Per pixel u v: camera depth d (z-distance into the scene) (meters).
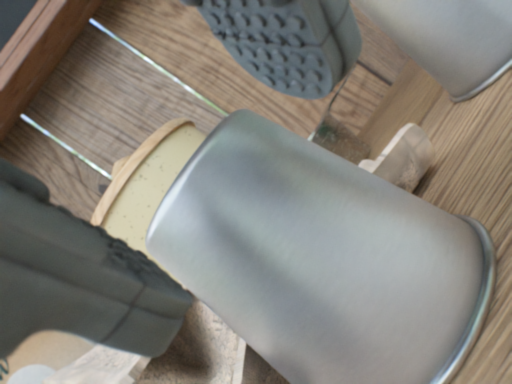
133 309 0.054
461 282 0.089
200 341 0.183
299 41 0.065
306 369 0.095
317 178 0.097
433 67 0.186
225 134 0.098
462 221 0.109
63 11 0.405
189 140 0.274
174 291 0.064
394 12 0.176
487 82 0.169
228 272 0.094
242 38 0.074
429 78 0.291
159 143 0.261
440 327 0.085
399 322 0.086
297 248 0.090
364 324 0.087
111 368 0.163
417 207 0.102
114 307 0.052
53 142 0.450
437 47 0.174
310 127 0.454
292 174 0.096
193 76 0.454
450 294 0.088
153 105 0.452
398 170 0.153
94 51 0.453
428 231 0.096
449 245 0.095
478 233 0.104
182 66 0.454
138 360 0.137
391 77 0.457
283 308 0.091
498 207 0.108
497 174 0.119
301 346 0.093
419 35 0.176
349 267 0.089
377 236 0.091
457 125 0.176
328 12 0.061
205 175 0.094
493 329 0.082
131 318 0.054
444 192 0.145
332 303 0.088
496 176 0.119
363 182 0.101
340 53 0.068
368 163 0.201
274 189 0.093
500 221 0.103
